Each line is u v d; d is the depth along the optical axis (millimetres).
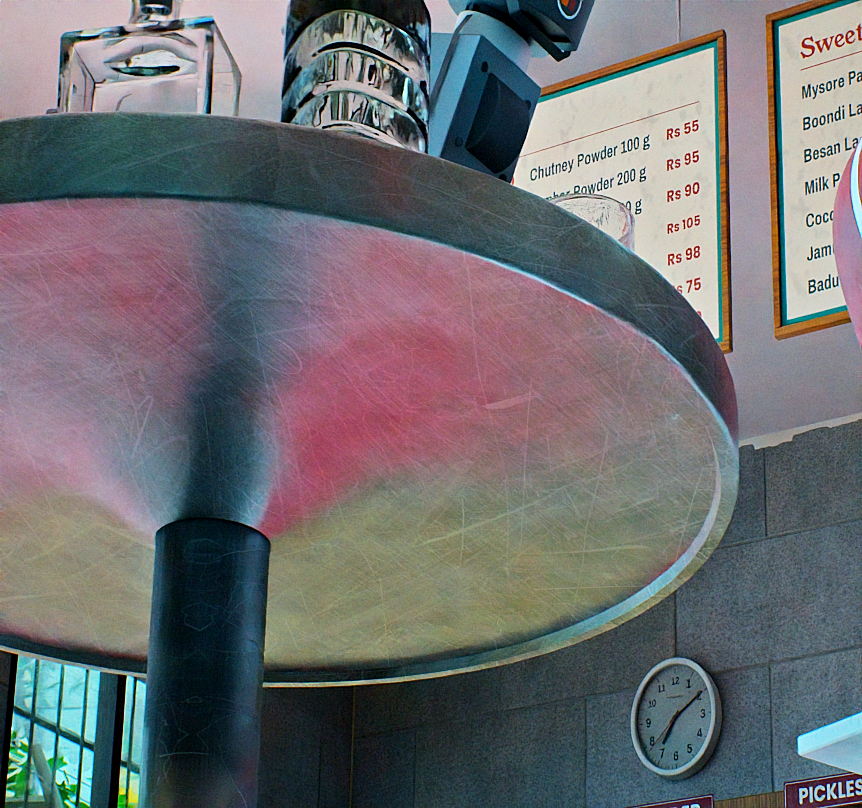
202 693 1443
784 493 6824
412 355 1369
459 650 1783
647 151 4590
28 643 1788
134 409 1435
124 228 1253
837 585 6646
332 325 1339
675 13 5122
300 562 1637
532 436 1458
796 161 4405
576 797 6870
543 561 1629
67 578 1674
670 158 4557
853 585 6621
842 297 4265
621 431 1450
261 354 1371
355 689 7412
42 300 1322
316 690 7202
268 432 1446
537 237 1282
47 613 1736
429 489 1527
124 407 1434
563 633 1741
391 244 1261
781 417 6810
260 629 1484
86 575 1668
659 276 1358
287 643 1777
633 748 6822
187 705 1441
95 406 1433
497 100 1549
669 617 6894
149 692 1462
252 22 5188
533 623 1732
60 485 1528
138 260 1281
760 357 6493
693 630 6840
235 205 1217
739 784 6614
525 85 1587
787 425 6854
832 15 4464
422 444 1470
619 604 1695
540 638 1756
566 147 4696
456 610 1711
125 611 1728
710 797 6292
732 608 6796
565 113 4724
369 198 1234
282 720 7012
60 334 1356
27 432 1467
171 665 1453
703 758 6660
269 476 1468
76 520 1583
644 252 4520
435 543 1604
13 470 1517
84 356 1378
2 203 1221
